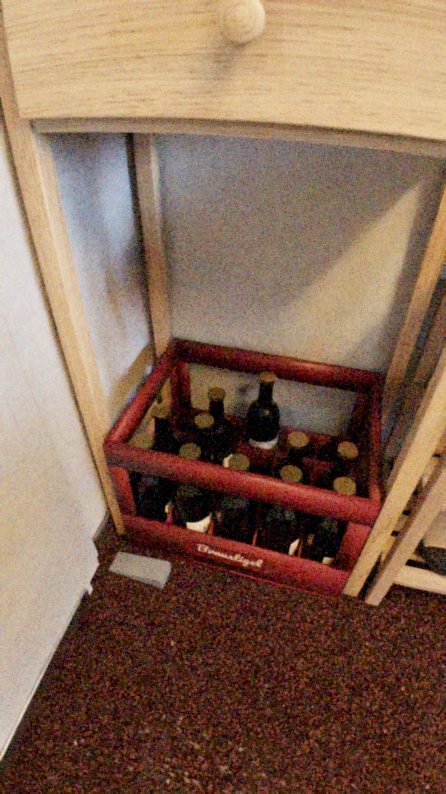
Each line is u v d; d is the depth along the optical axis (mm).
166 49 286
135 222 697
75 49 299
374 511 555
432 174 553
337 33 253
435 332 661
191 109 310
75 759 558
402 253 636
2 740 523
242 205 657
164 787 537
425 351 688
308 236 660
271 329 789
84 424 666
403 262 644
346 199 608
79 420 649
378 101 274
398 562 631
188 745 579
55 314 507
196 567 791
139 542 802
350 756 565
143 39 285
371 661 666
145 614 725
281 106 293
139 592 754
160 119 338
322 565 680
